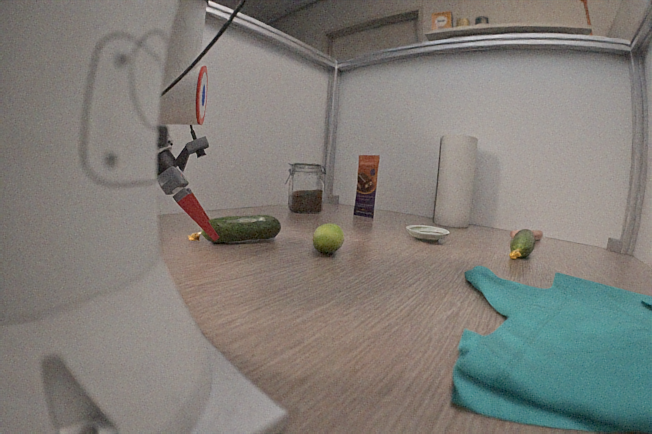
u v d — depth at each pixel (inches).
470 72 30.11
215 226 16.06
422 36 51.50
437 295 11.17
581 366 4.80
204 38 24.22
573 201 25.03
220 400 4.24
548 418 4.11
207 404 4.06
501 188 30.28
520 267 15.51
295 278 12.17
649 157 17.28
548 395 4.38
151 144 3.55
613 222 22.17
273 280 11.71
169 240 16.27
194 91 9.92
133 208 3.13
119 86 2.43
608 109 20.62
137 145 3.07
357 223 27.80
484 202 31.83
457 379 5.68
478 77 29.62
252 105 32.07
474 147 27.82
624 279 12.85
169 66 8.81
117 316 2.72
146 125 3.24
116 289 2.79
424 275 13.61
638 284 11.77
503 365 5.44
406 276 13.36
